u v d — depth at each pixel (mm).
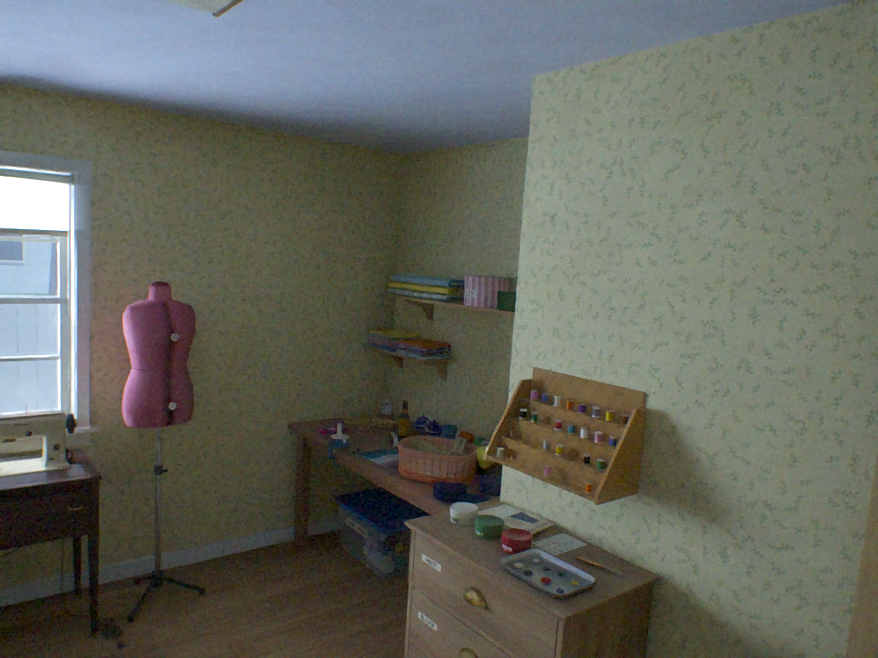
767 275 1655
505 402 3522
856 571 1508
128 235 3265
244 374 3742
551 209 2214
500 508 2309
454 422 3861
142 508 3486
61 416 2919
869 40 1461
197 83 2674
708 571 1798
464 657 1952
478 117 2984
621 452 1888
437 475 3014
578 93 2112
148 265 3343
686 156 1821
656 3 1578
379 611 3317
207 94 2862
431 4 1681
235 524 3830
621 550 2022
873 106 1459
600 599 1744
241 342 3706
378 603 3393
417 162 4085
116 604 3213
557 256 2198
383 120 3188
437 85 2474
